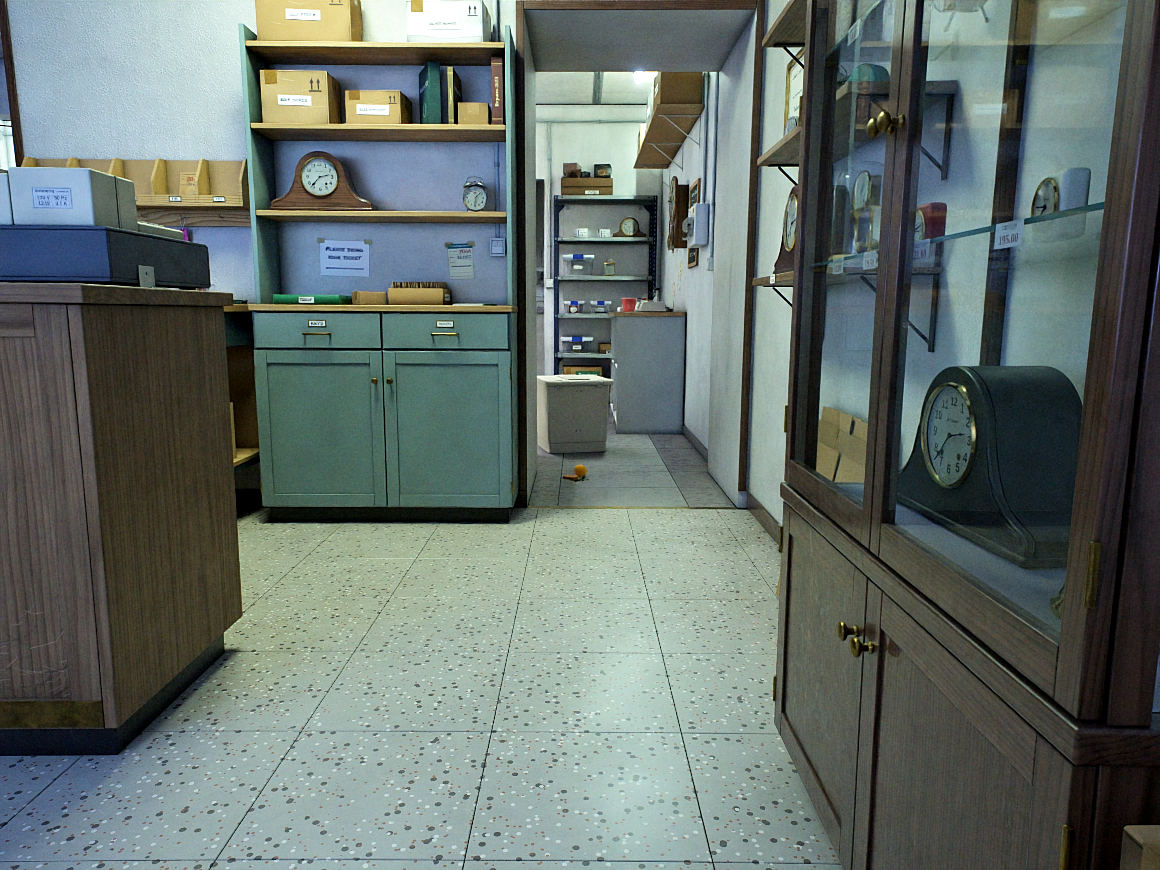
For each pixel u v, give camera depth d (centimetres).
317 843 134.9
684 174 593.7
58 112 341.7
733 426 374.3
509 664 202.6
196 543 187.0
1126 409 59.1
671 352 579.7
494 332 322.5
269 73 316.5
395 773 155.0
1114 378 58.8
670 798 147.3
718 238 417.6
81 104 341.1
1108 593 61.3
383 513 339.3
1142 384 58.8
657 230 757.4
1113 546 60.7
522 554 294.5
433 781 152.4
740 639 218.7
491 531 325.3
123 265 161.8
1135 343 58.4
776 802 146.3
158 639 170.6
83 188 156.3
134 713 167.4
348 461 331.5
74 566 151.1
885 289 102.0
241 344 332.4
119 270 160.4
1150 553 60.5
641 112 741.5
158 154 343.9
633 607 241.9
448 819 141.1
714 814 142.7
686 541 312.0
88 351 146.0
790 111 294.5
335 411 328.4
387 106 318.2
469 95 337.5
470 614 235.9
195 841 135.6
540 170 749.9
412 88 337.2
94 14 335.7
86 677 154.5
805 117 138.4
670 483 418.0
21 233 156.3
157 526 169.8
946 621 83.8
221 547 200.0
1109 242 59.3
